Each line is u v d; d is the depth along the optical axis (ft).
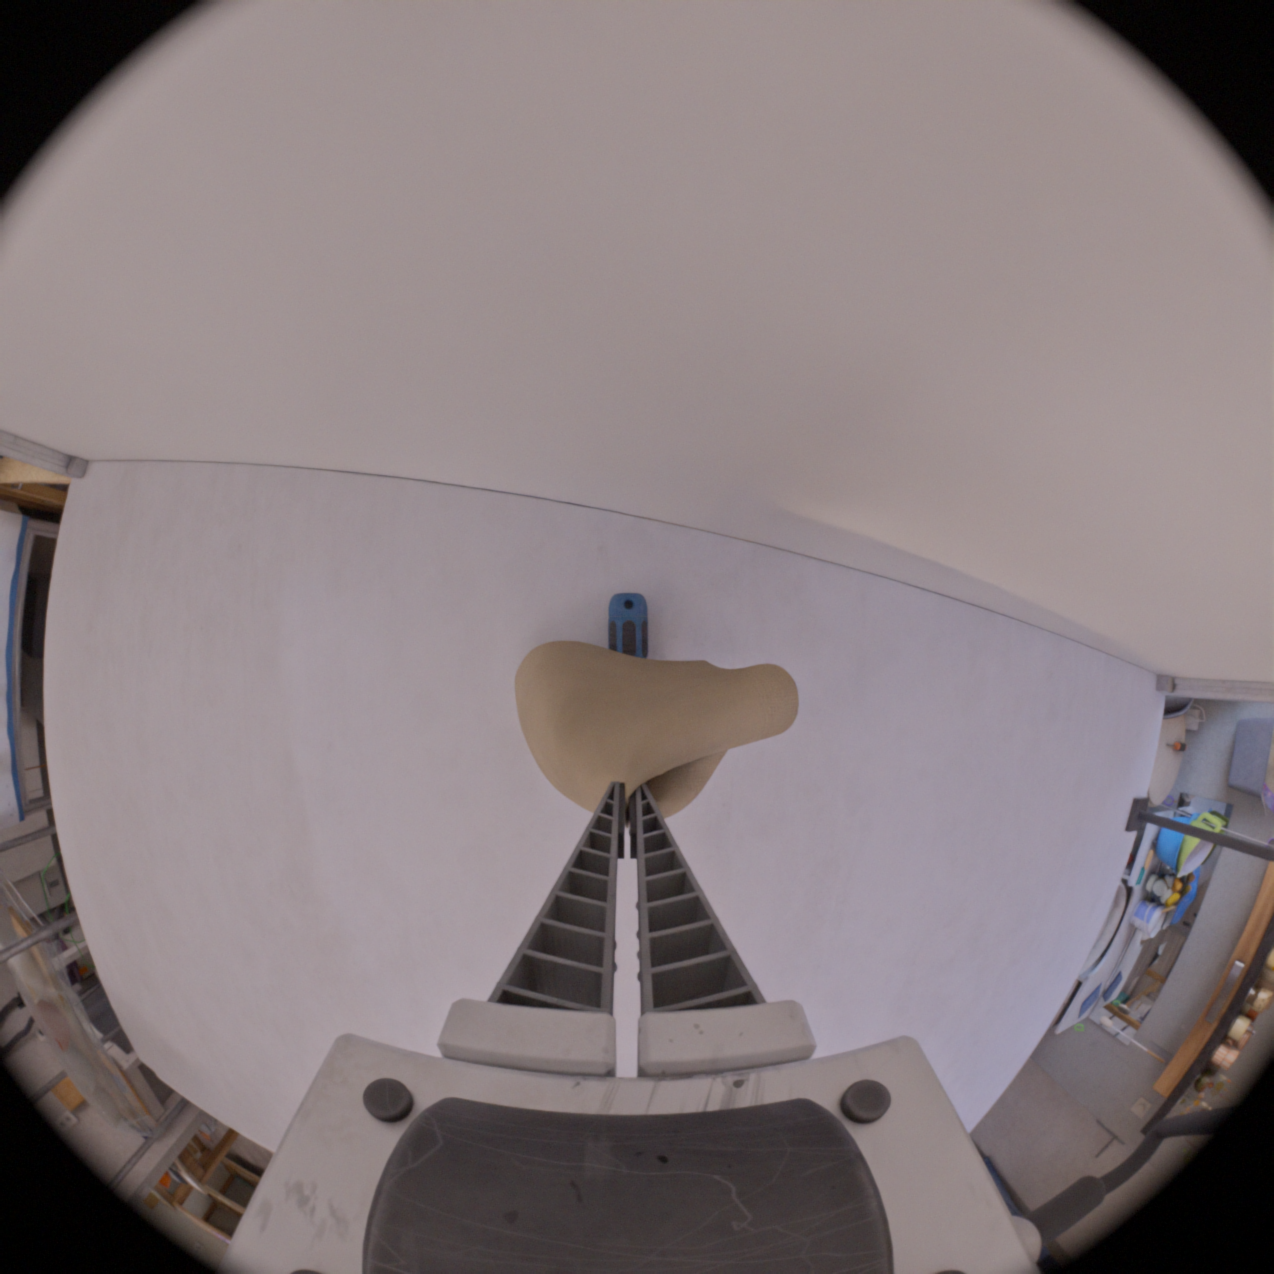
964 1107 1.347
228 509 1.173
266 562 1.185
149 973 1.048
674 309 0.413
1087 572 0.731
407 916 1.195
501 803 1.227
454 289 0.407
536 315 0.453
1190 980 1.533
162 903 1.093
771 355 0.457
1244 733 1.929
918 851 1.315
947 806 1.326
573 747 0.651
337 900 1.177
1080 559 0.687
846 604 1.307
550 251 0.344
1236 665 0.781
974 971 1.337
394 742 1.208
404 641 1.217
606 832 0.422
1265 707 1.768
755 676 0.624
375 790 1.200
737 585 1.284
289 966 1.146
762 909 1.273
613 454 0.858
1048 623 1.269
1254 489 0.207
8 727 1.517
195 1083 1.010
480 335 0.501
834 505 0.868
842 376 0.458
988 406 0.404
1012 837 1.351
